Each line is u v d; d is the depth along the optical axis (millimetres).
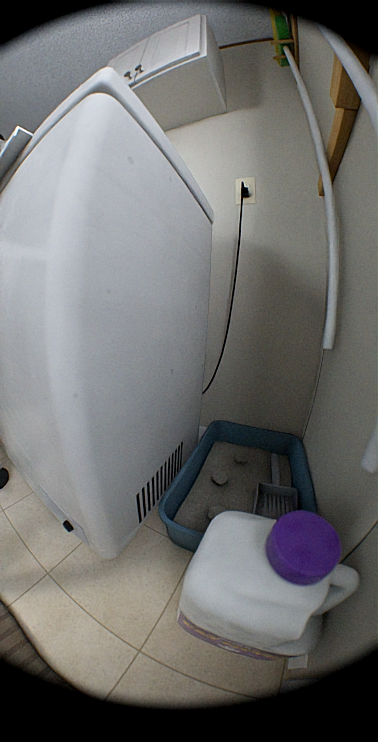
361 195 211
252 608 77
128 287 224
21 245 177
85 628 113
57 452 192
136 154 179
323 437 377
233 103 448
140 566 252
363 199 208
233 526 165
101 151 136
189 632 122
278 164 460
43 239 148
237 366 651
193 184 343
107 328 203
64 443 180
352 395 279
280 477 460
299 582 76
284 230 509
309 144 388
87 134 120
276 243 530
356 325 292
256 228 548
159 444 353
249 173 513
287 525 121
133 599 183
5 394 278
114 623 134
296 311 539
